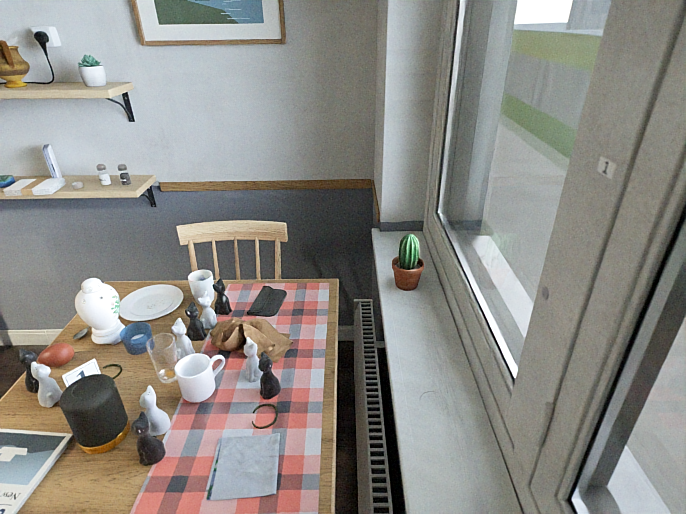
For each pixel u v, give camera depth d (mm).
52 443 926
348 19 1584
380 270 1330
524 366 689
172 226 2003
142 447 864
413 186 1477
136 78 1690
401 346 1031
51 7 1577
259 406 1003
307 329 1247
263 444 916
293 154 1831
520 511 694
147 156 1841
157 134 1795
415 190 1484
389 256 1404
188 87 1704
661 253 402
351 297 2194
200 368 1061
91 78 1562
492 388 842
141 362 1146
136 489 844
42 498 835
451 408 870
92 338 1197
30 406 1028
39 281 2158
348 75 1677
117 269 2121
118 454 911
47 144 1787
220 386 1064
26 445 924
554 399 589
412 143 1405
